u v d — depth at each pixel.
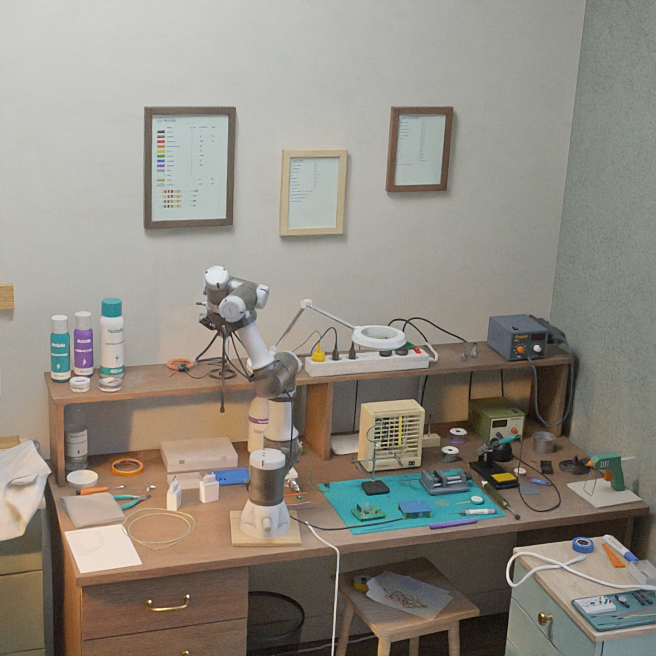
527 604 3.256
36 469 3.295
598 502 3.470
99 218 3.421
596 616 2.990
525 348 3.746
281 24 3.407
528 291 3.945
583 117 3.732
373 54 3.521
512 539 4.251
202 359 3.611
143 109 3.362
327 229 3.629
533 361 3.761
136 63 3.315
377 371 3.607
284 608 4.041
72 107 3.299
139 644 3.119
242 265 3.602
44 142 3.305
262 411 3.620
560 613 3.090
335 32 3.464
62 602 3.437
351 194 3.640
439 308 3.861
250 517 3.188
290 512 3.314
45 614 3.767
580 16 3.690
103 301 3.395
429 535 3.267
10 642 3.319
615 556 3.269
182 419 3.702
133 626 3.096
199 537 3.184
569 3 3.665
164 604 3.105
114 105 3.333
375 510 3.348
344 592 3.557
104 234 3.440
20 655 3.341
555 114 3.770
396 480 3.548
